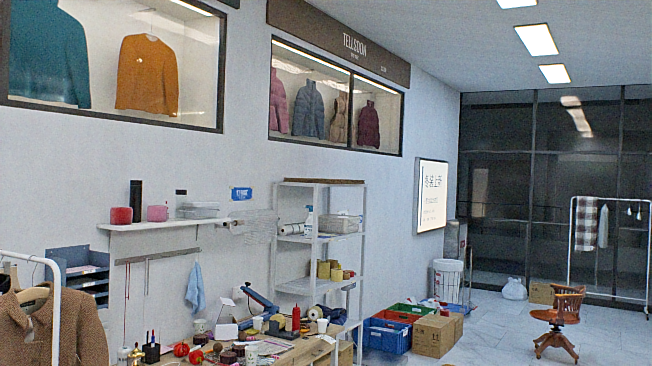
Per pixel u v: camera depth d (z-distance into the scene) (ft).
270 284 13.144
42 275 7.949
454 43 18.244
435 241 25.576
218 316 10.536
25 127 7.633
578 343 19.108
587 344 19.029
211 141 11.150
